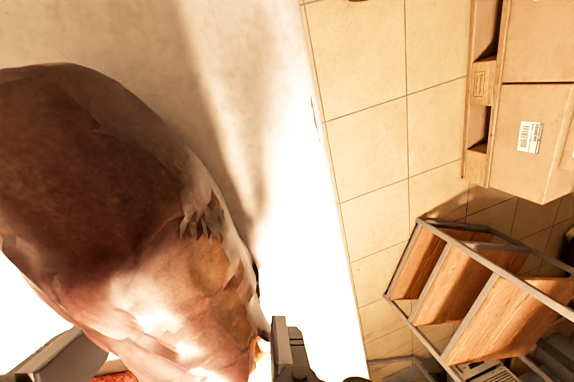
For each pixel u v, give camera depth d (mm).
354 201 1165
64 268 69
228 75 109
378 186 1164
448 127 1126
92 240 68
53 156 60
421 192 1247
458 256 1141
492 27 961
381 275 1432
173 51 101
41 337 139
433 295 1220
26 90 59
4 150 57
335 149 1030
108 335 85
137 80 102
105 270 72
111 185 66
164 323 90
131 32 95
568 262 1781
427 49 953
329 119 970
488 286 975
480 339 1079
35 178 60
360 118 1001
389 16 871
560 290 1079
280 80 115
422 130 1098
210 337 103
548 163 896
